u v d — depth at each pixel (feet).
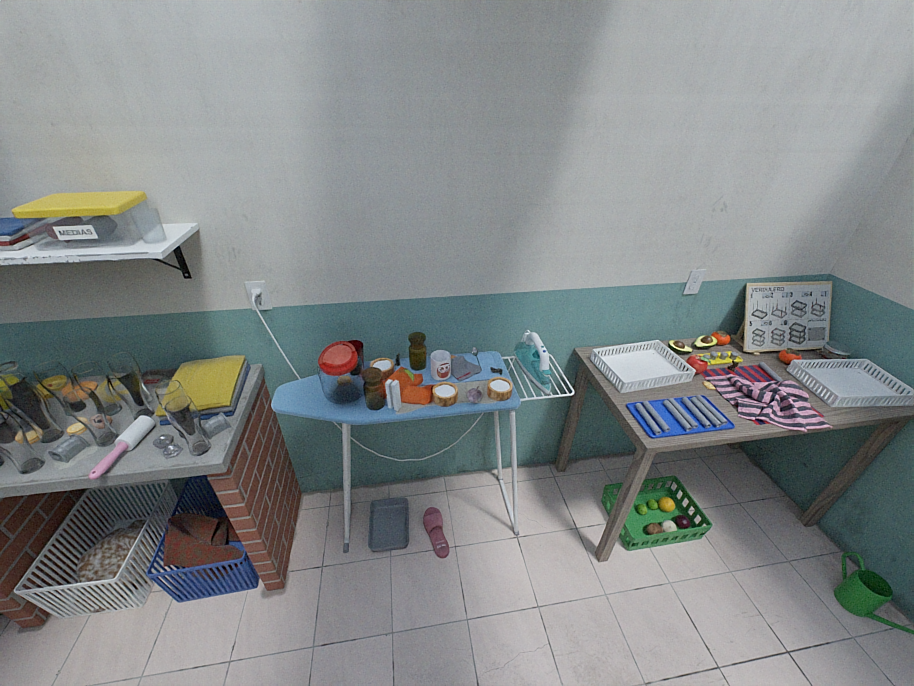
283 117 3.731
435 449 6.635
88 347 4.672
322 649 4.859
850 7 3.981
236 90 3.561
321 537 6.055
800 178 4.949
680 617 5.210
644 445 4.310
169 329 4.711
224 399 4.278
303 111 3.730
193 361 4.813
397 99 3.799
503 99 3.943
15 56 3.203
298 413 4.386
